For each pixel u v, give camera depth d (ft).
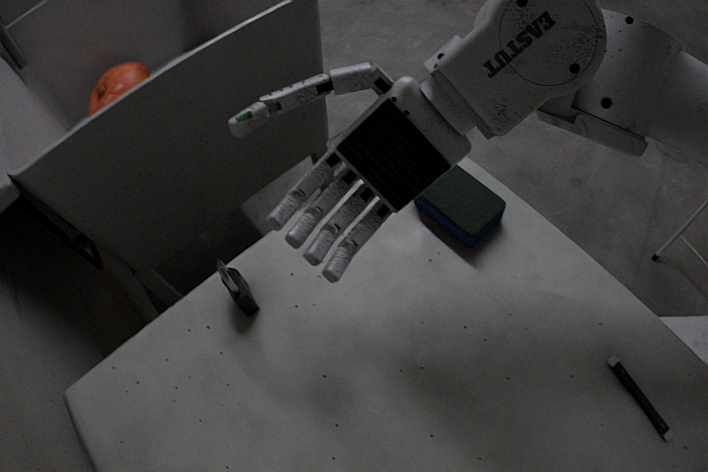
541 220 1.640
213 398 1.411
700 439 1.148
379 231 1.681
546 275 1.523
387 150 1.078
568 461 1.197
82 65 2.863
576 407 1.279
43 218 2.378
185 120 1.887
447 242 1.630
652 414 1.207
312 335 1.498
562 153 4.814
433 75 0.890
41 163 1.485
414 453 1.271
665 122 0.871
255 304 1.518
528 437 1.253
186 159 2.059
